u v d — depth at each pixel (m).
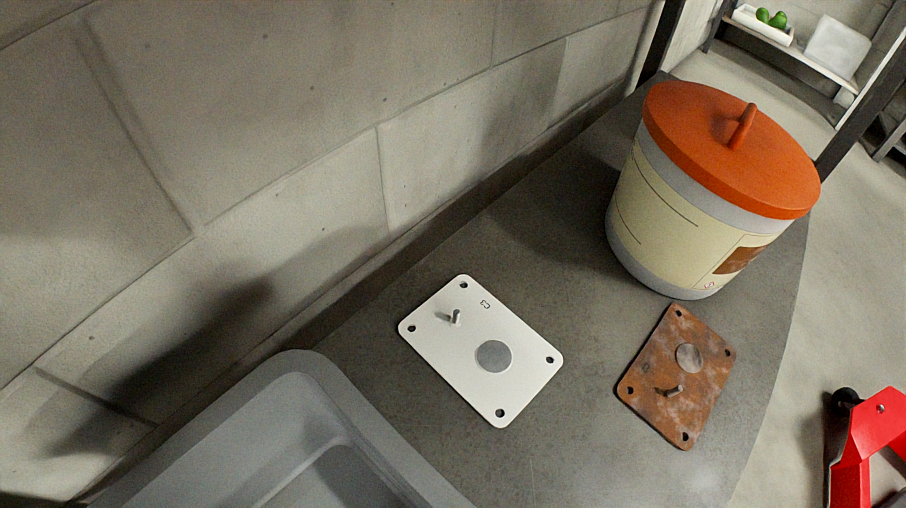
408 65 0.367
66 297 0.222
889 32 1.002
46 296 0.208
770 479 0.460
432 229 0.620
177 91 0.217
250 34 0.232
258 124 0.284
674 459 0.329
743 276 0.466
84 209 0.206
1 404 0.202
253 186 0.317
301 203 0.374
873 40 1.062
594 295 0.448
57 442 0.266
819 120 1.211
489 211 0.526
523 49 0.496
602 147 0.624
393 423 0.358
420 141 0.459
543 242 0.495
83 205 0.204
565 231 0.508
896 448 0.424
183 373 0.371
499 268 0.470
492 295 0.447
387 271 0.591
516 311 0.435
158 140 0.226
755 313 0.430
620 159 0.607
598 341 0.412
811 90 1.413
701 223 0.341
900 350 0.575
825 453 0.470
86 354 0.258
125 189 0.226
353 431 0.259
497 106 0.540
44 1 0.122
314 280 0.465
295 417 0.276
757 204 0.285
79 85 0.163
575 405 0.369
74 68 0.155
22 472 0.240
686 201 0.340
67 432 0.272
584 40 0.612
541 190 0.554
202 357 0.382
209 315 0.359
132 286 0.271
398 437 0.214
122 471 0.363
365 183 0.431
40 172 0.169
